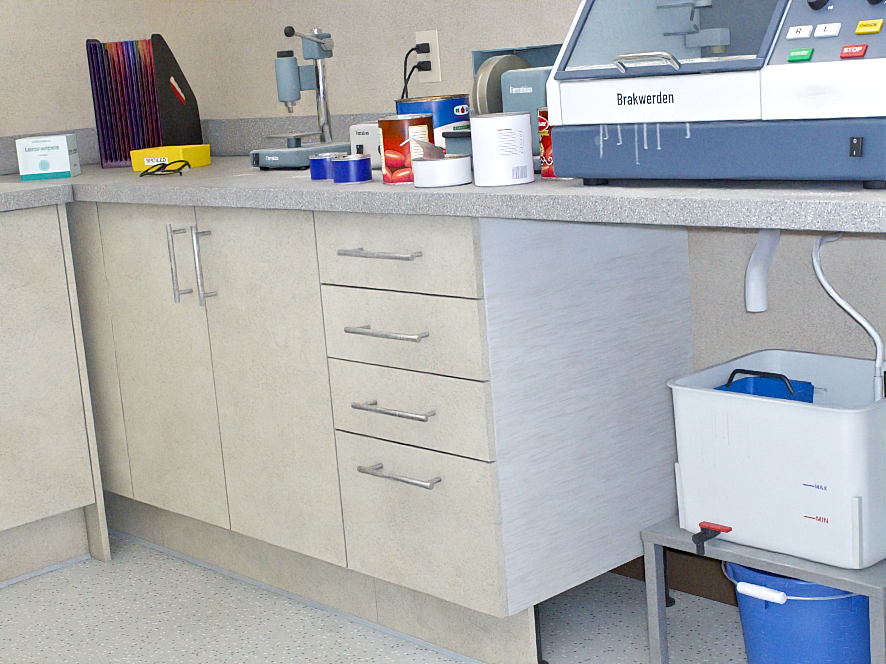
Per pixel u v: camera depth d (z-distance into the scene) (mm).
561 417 2575
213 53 3825
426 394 2547
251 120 3728
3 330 3206
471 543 2534
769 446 2259
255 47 3685
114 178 3317
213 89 3857
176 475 3238
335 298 2688
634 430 2722
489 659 2660
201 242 2984
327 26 3460
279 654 2816
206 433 3111
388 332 2529
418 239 2485
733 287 2730
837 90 1887
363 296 2625
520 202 2232
